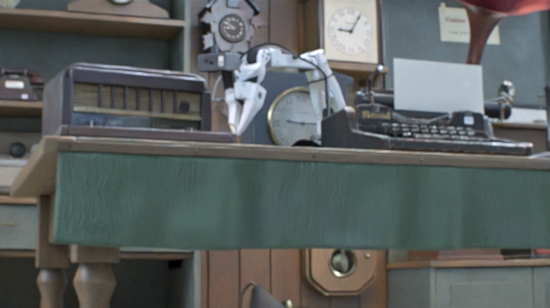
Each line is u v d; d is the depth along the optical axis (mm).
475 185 1593
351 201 1510
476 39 2239
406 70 1864
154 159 1417
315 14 3781
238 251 3666
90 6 3456
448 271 3545
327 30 3722
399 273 3755
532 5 2077
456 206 1567
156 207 1410
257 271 3679
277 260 3712
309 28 3838
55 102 1752
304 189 1488
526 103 4241
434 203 1561
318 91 1970
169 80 1816
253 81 1828
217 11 3656
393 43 4054
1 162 3103
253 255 3683
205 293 3599
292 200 1480
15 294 3395
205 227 1416
